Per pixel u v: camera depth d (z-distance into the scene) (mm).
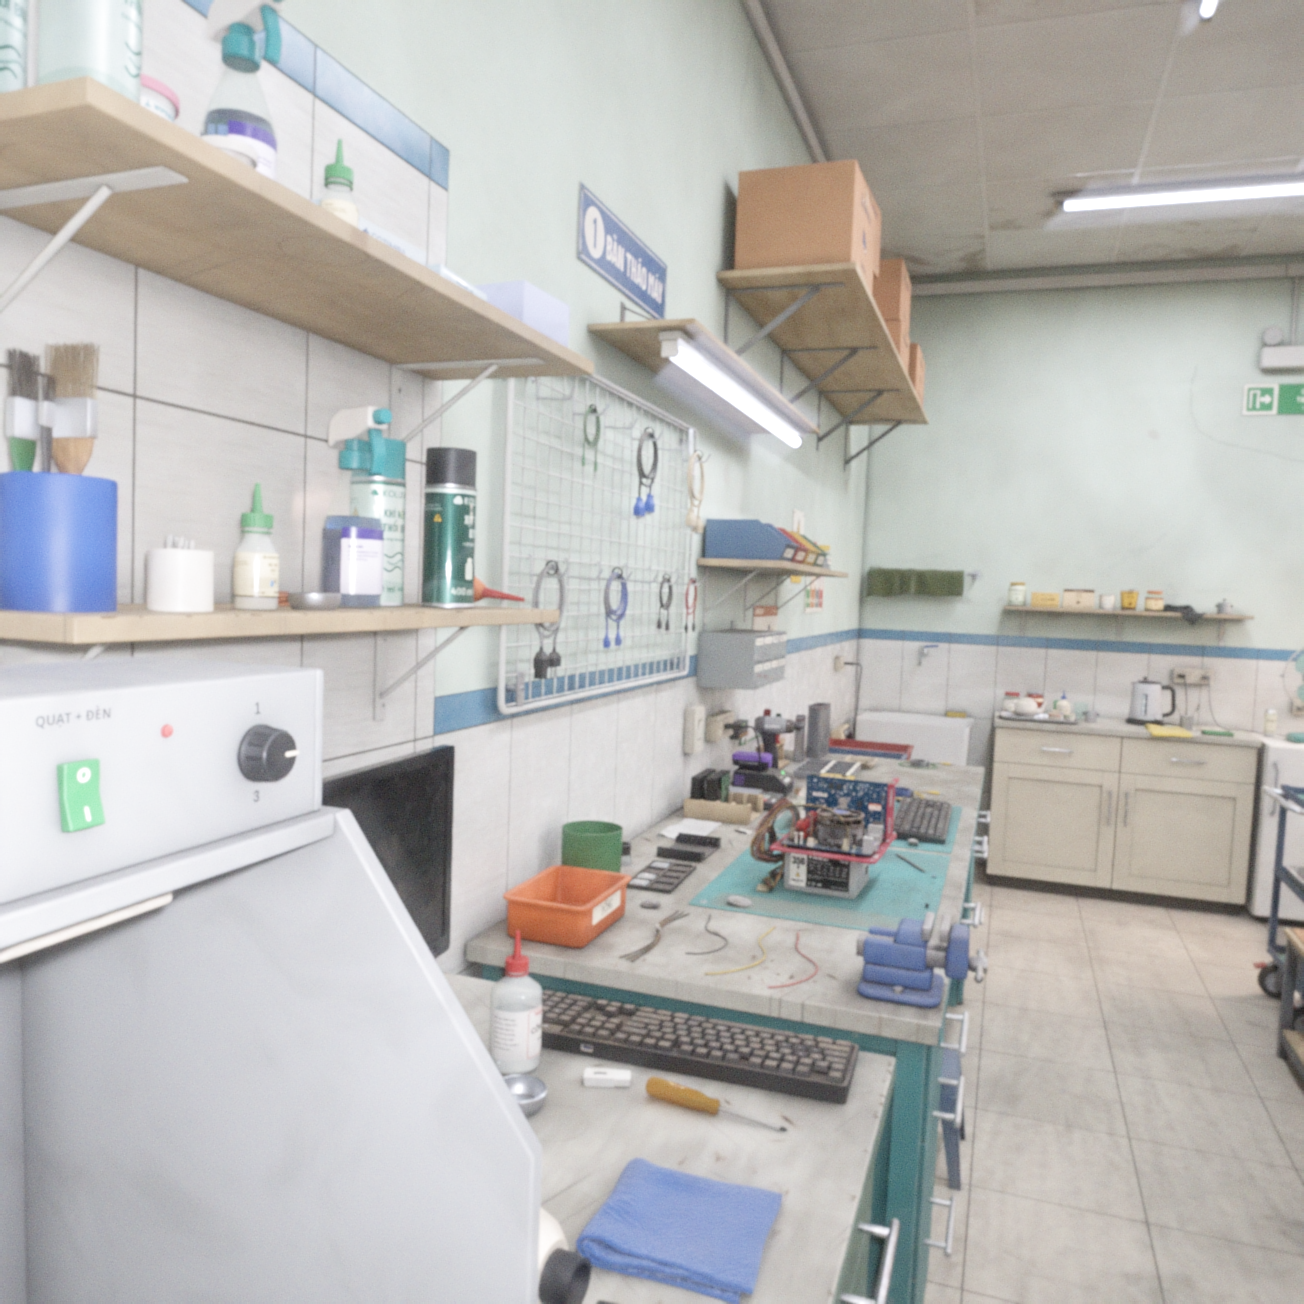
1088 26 3003
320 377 1209
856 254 2684
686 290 2478
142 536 975
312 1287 542
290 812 502
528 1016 1180
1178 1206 2372
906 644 5549
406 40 1328
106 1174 590
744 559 2676
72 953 591
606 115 1959
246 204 775
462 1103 503
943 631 5479
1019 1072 3038
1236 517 4973
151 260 924
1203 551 5030
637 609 2285
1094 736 4809
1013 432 5309
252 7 860
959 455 5407
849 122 3698
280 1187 546
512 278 1643
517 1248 497
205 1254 567
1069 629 5261
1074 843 4869
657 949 1618
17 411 732
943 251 5037
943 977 1543
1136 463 5115
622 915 1767
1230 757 4614
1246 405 4928
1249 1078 3042
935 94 3462
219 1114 558
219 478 1065
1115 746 4779
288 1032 539
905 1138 1412
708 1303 812
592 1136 1056
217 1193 562
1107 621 5197
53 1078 602
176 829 432
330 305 1059
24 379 739
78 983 590
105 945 581
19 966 604
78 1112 596
